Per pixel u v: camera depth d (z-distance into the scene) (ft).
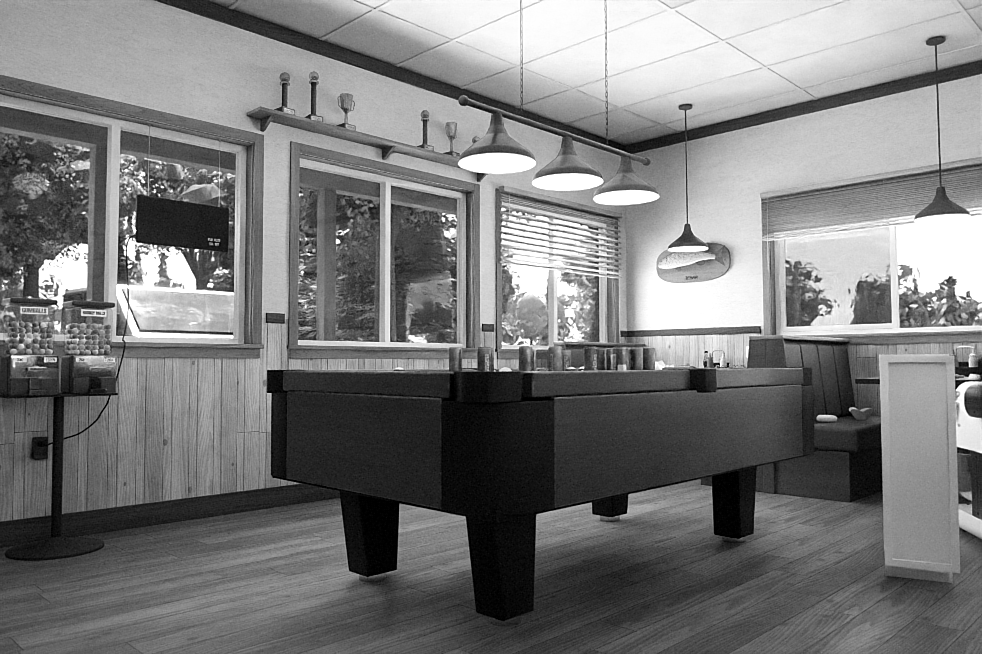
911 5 14.393
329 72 16.067
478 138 18.636
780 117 20.183
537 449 7.213
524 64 17.203
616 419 8.131
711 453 9.543
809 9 14.570
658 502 15.216
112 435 12.747
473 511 7.058
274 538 12.148
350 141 16.391
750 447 10.297
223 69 14.374
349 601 8.914
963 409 11.811
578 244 21.749
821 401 17.157
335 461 8.578
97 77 12.763
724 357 20.557
